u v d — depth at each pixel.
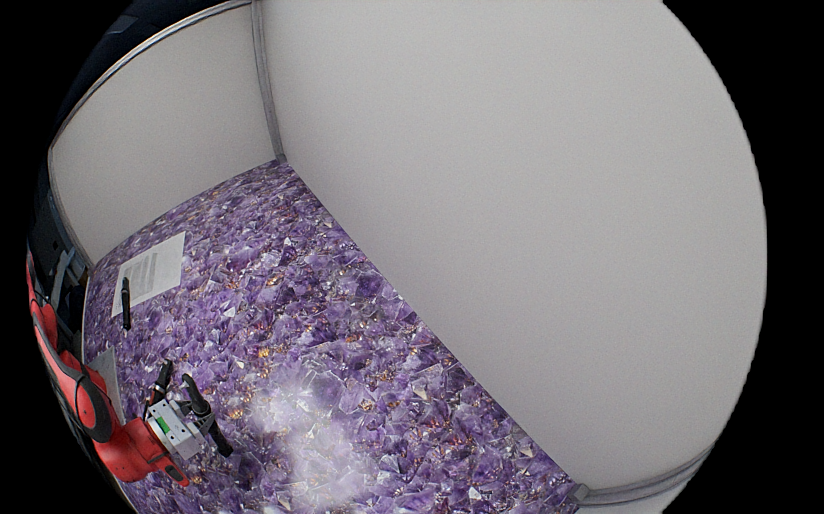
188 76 0.687
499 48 0.198
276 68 0.772
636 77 0.107
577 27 0.121
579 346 0.280
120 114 0.535
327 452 0.453
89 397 0.102
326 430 0.487
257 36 0.735
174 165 0.897
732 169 0.051
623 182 0.168
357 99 0.453
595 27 0.107
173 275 0.744
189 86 0.722
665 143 0.115
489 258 0.367
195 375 0.532
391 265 0.677
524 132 0.233
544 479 0.383
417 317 0.676
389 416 0.514
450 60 0.253
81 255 0.635
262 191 1.044
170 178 0.917
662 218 0.145
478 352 0.505
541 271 0.295
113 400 0.382
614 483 0.240
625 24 0.079
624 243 0.189
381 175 0.515
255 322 0.653
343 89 0.476
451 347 0.599
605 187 0.186
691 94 0.064
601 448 0.275
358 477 0.419
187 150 0.903
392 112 0.391
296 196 1.010
